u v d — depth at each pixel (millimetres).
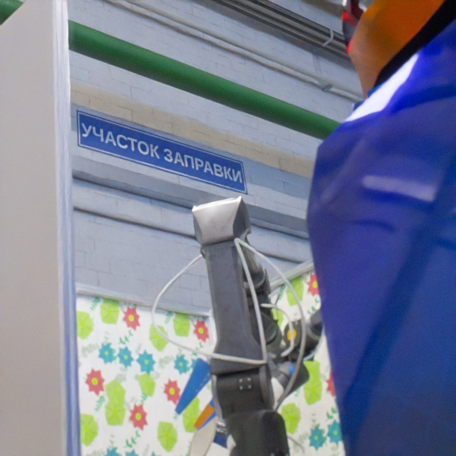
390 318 337
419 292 325
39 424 999
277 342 1658
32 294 1098
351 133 400
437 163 331
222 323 1318
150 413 2305
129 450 2205
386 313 340
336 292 372
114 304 2410
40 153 1197
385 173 359
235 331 1307
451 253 314
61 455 950
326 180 403
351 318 359
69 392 994
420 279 326
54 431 974
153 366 2390
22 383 1052
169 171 4407
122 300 2428
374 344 343
